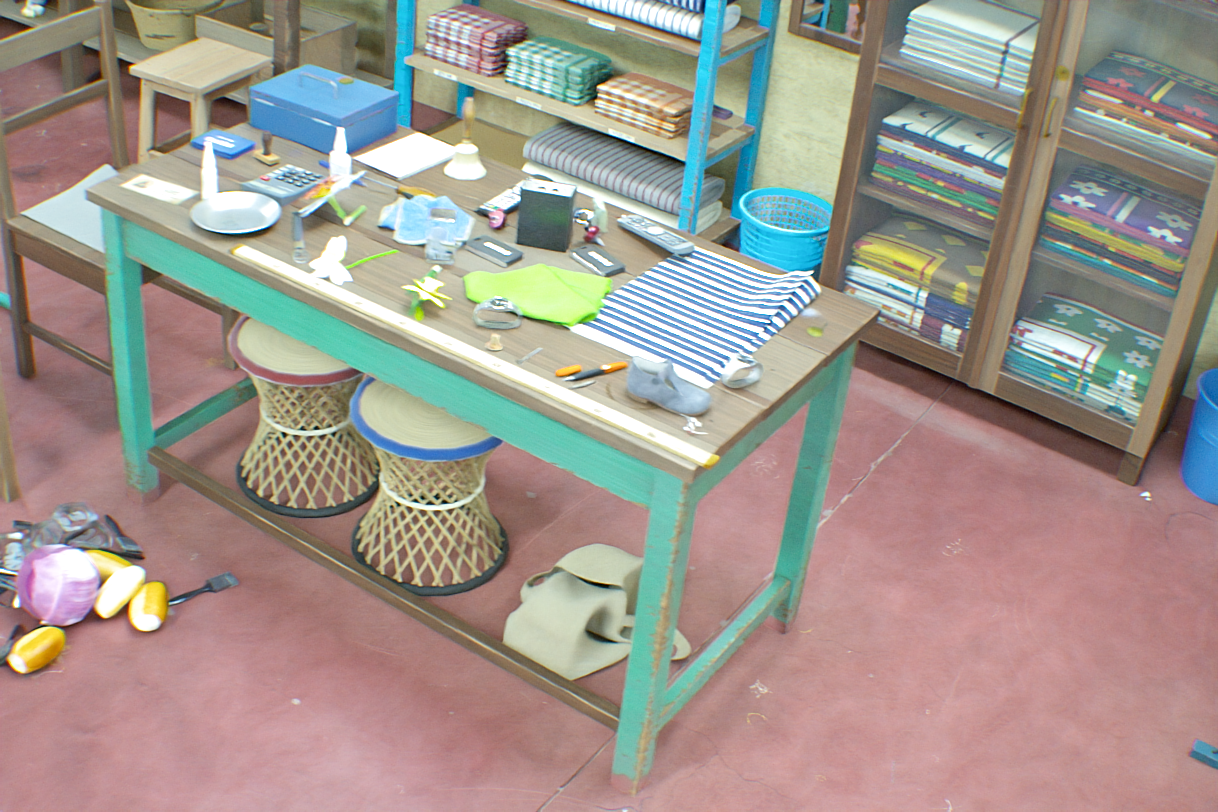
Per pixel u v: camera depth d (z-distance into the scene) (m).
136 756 2.620
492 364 2.395
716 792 2.688
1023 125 3.362
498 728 2.778
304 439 3.202
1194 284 3.280
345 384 3.142
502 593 3.102
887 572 3.267
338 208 2.760
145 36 4.941
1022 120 3.368
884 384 3.925
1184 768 2.805
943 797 2.713
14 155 4.653
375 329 2.494
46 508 3.183
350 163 3.002
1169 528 3.490
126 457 3.175
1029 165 3.397
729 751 2.778
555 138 4.399
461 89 4.793
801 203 4.296
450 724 2.775
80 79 5.070
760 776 2.730
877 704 2.914
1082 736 2.870
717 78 4.277
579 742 2.767
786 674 2.968
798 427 3.717
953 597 3.211
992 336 3.660
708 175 4.282
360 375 3.165
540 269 2.650
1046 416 3.663
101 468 3.323
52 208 3.388
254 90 3.060
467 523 3.285
